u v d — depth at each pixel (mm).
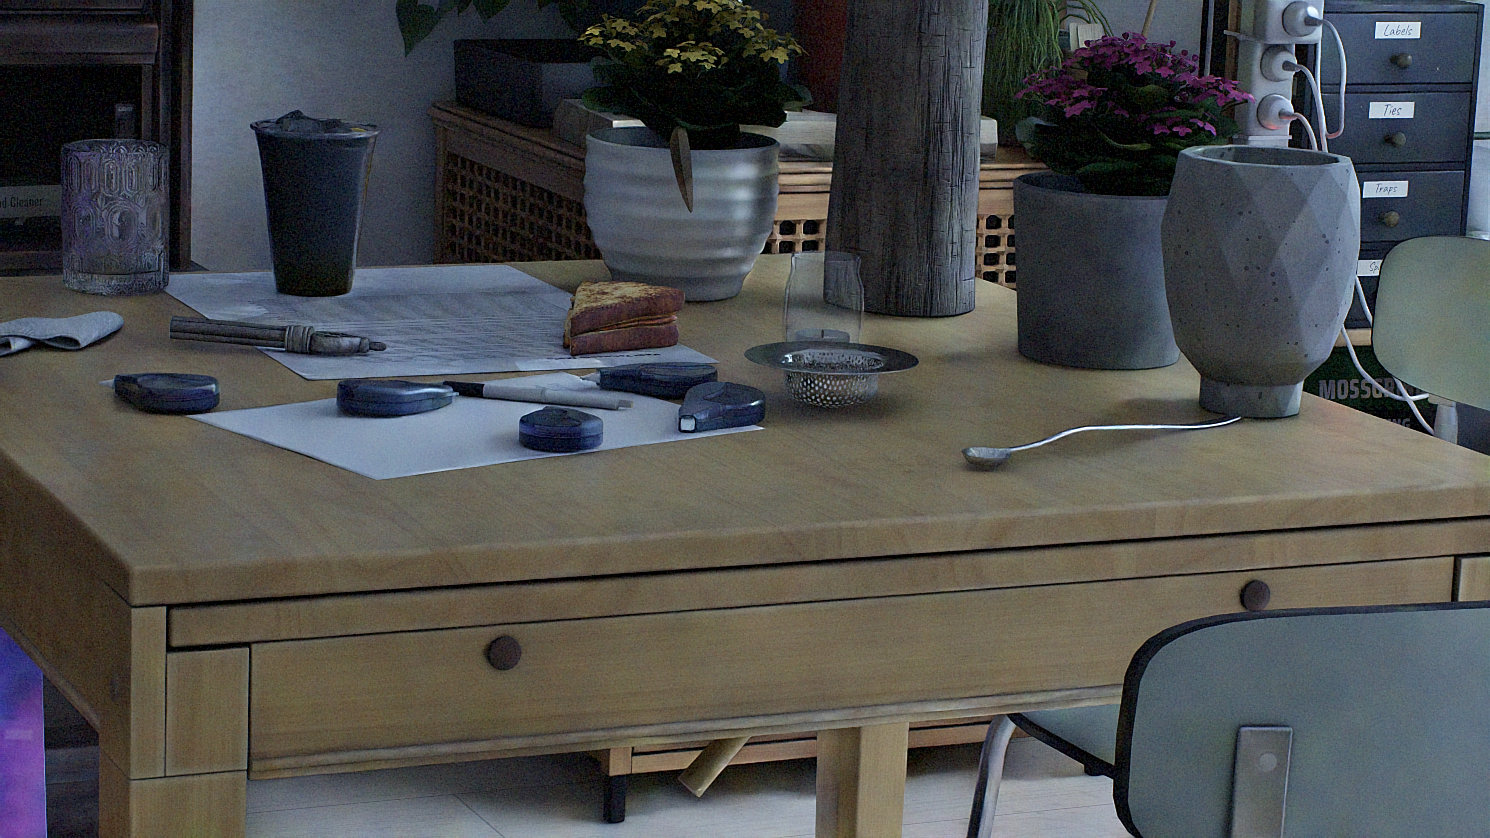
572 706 2013
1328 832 1724
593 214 2756
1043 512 2108
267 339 2483
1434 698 1719
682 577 2022
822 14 3942
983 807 2893
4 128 4119
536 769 4107
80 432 2209
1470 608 1715
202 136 4238
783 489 2132
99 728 1964
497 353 2515
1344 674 1703
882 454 2240
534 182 4038
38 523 2094
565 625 2001
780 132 3887
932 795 4071
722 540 2025
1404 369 2961
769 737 3979
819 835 3122
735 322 2679
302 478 2109
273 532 1975
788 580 2049
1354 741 1714
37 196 3988
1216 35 4264
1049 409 2402
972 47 2709
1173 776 1706
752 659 2053
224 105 4242
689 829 3916
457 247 4291
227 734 1928
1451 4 4158
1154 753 1702
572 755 4166
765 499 2104
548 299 2739
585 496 2092
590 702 2017
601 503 2076
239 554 1924
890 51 2697
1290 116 3984
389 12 4302
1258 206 2344
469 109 4242
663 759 3930
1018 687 2129
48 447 2163
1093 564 2130
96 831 3796
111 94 3982
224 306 2653
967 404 2407
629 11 4163
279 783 4018
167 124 3792
